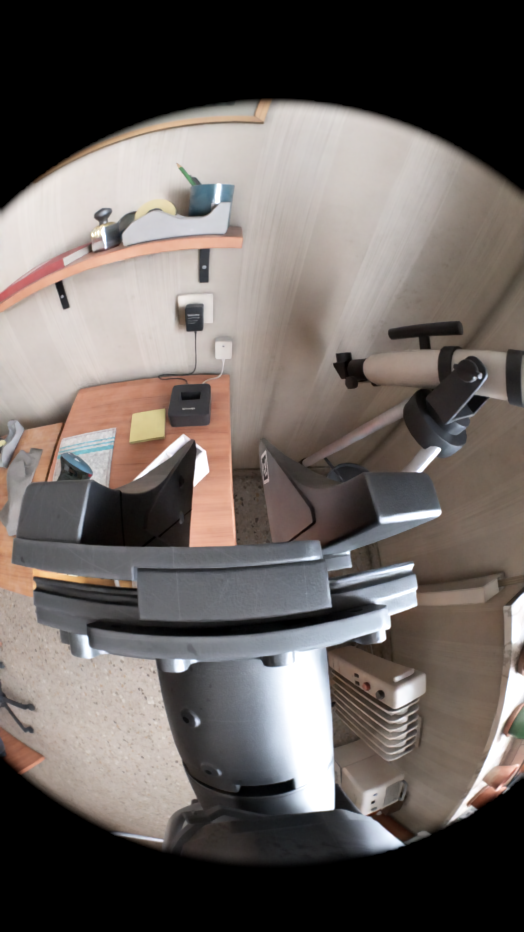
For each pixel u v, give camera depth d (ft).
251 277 1.278
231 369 2.122
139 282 1.109
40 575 1.240
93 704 2.051
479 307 1.269
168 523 0.273
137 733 2.008
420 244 0.884
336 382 2.422
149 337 1.596
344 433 3.413
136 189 0.399
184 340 1.716
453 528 2.299
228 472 1.689
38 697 1.575
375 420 1.585
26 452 1.485
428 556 2.698
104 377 1.838
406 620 2.967
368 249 1.034
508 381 0.612
